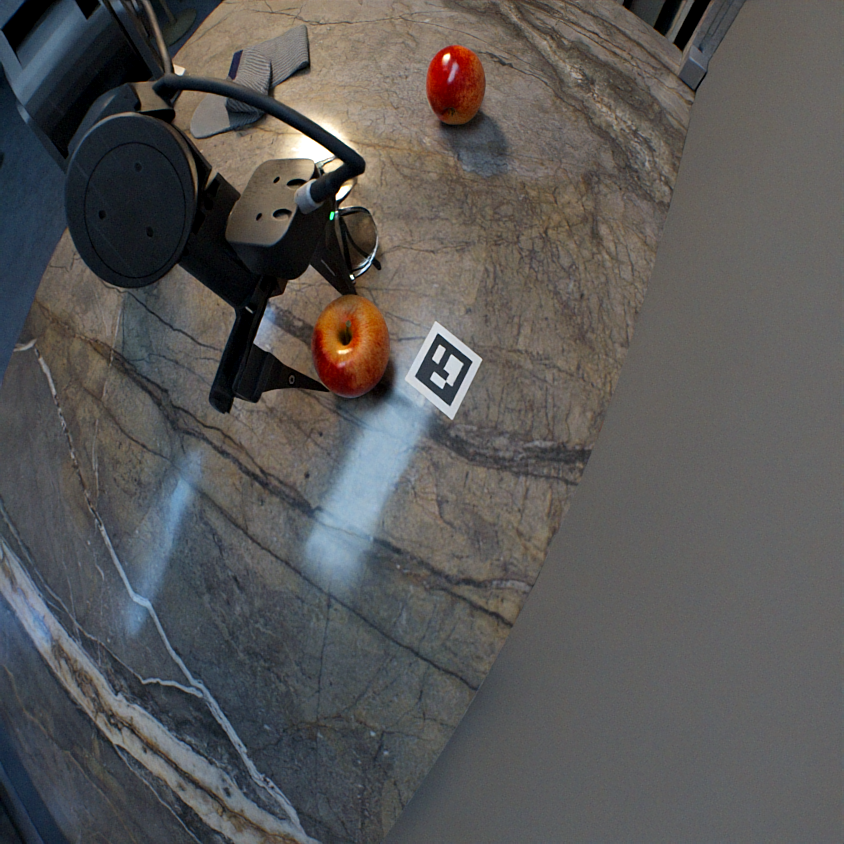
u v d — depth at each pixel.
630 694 0.124
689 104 0.368
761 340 0.126
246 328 0.224
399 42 0.391
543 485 0.311
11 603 0.312
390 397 0.327
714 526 0.120
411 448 0.321
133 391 0.342
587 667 0.165
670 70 0.378
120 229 0.109
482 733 0.235
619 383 0.313
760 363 0.123
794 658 0.061
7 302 1.350
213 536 0.317
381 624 0.302
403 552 0.309
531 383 0.324
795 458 0.087
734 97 0.229
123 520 0.322
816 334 0.090
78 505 0.327
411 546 0.310
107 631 0.306
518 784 0.159
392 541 0.311
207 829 0.272
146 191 0.110
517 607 0.299
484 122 0.365
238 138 0.380
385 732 0.288
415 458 0.319
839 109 0.093
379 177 0.359
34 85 0.087
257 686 0.296
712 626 0.098
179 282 0.356
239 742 0.288
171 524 0.320
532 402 0.321
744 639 0.082
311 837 0.272
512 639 0.282
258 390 0.215
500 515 0.310
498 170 0.355
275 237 0.146
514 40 0.386
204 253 0.183
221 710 0.293
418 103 0.372
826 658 0.052
